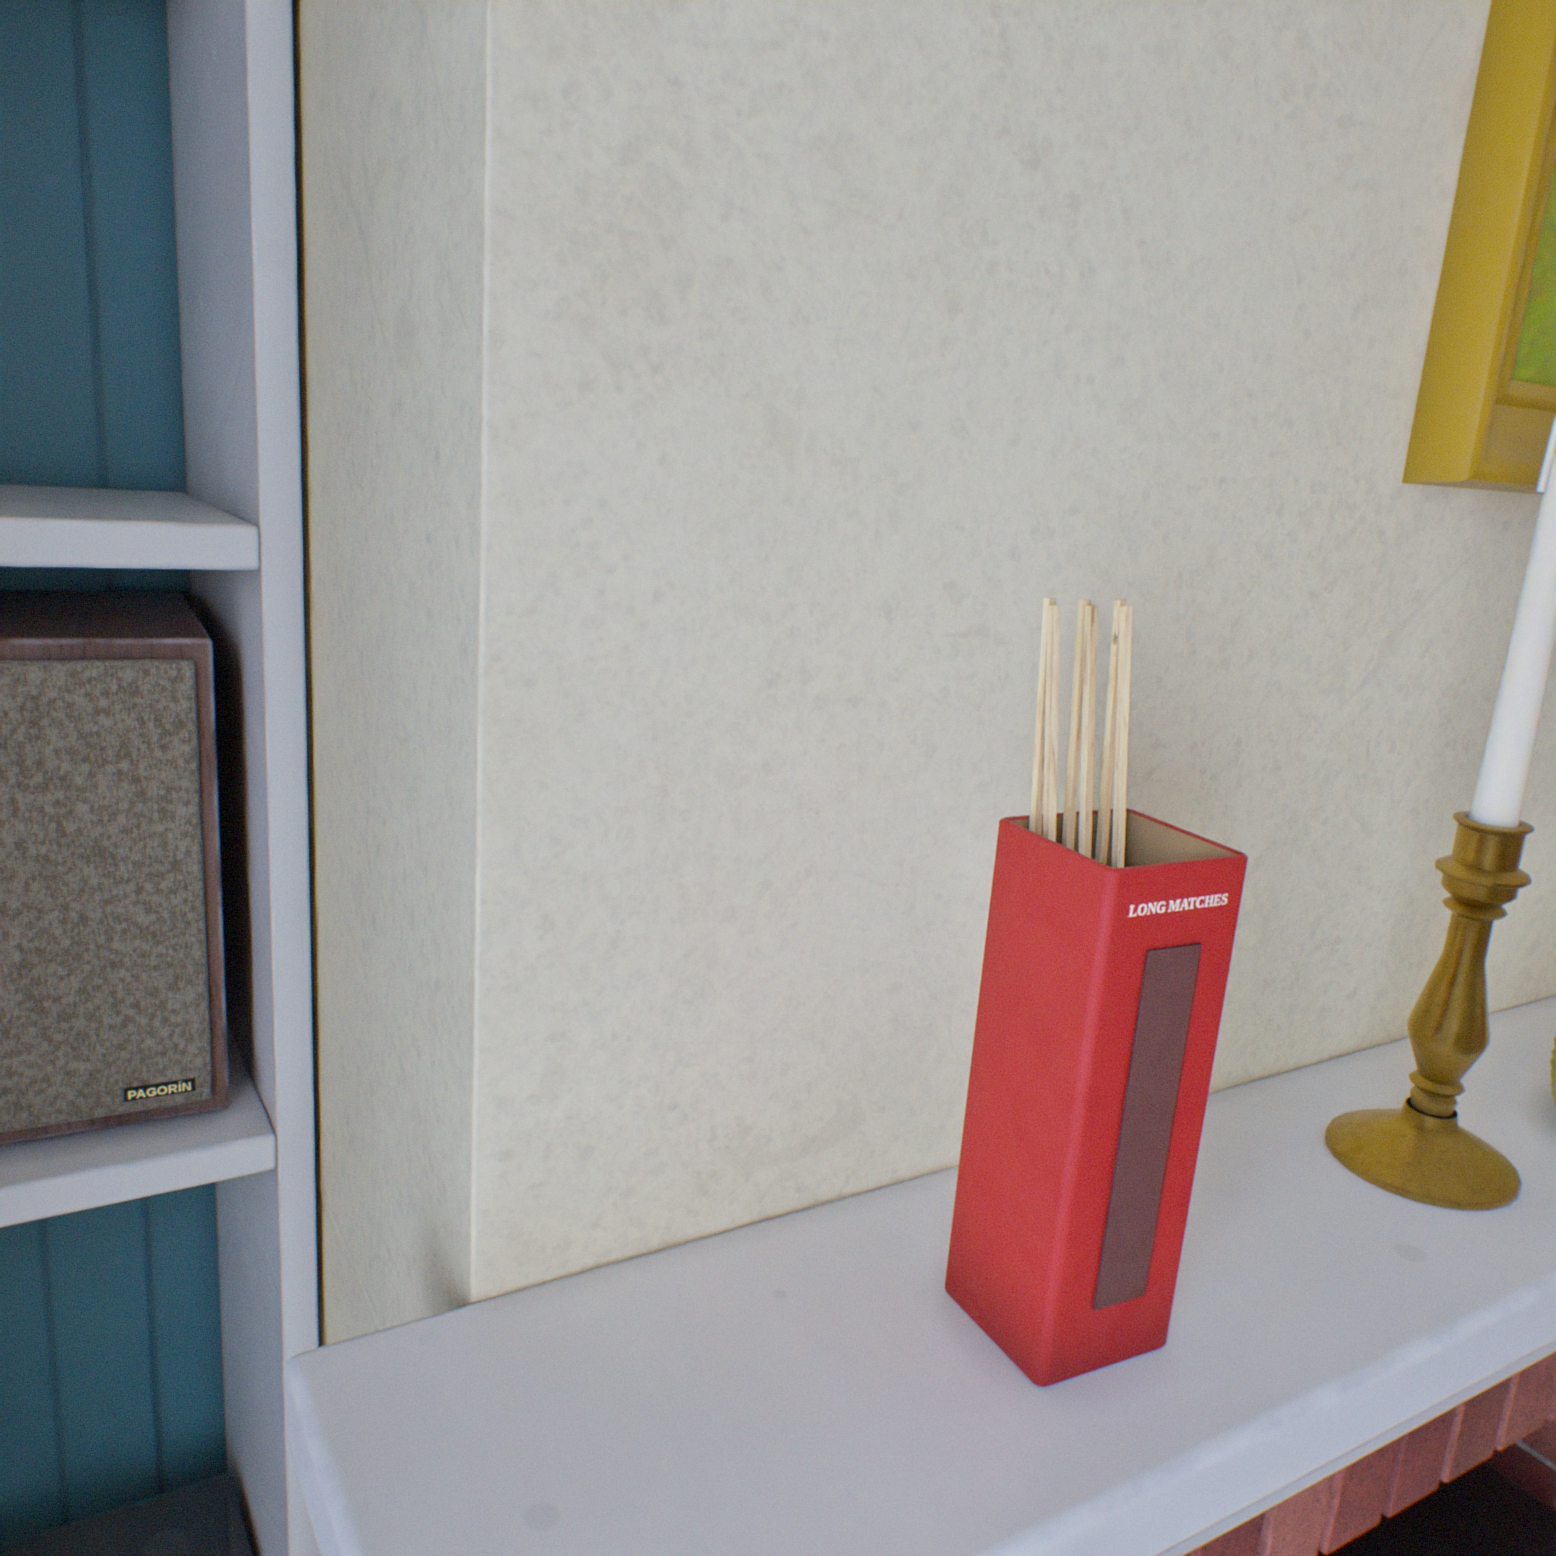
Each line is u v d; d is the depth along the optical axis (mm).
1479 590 729
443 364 447
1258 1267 553
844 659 514
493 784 450
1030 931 459
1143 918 431
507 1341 474
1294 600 648
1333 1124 672
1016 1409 459
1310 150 577
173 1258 960
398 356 493
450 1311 489
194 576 835
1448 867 610
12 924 641
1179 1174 474
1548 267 678
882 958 564
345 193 544
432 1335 475
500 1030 475
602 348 431
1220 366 581
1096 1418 457
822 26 443
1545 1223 604
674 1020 515
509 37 392
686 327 445
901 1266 536
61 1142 685
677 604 469
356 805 602
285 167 594
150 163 783
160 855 665
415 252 466
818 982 548
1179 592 604
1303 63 562
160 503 722
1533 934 860
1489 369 629
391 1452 419
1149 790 627
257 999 734
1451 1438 990
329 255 574
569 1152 504
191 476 816
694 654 478
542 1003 481
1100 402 550
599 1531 395
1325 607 662
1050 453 543
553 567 441
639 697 471
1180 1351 496
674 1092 523
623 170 420
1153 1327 489
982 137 487
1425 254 635
